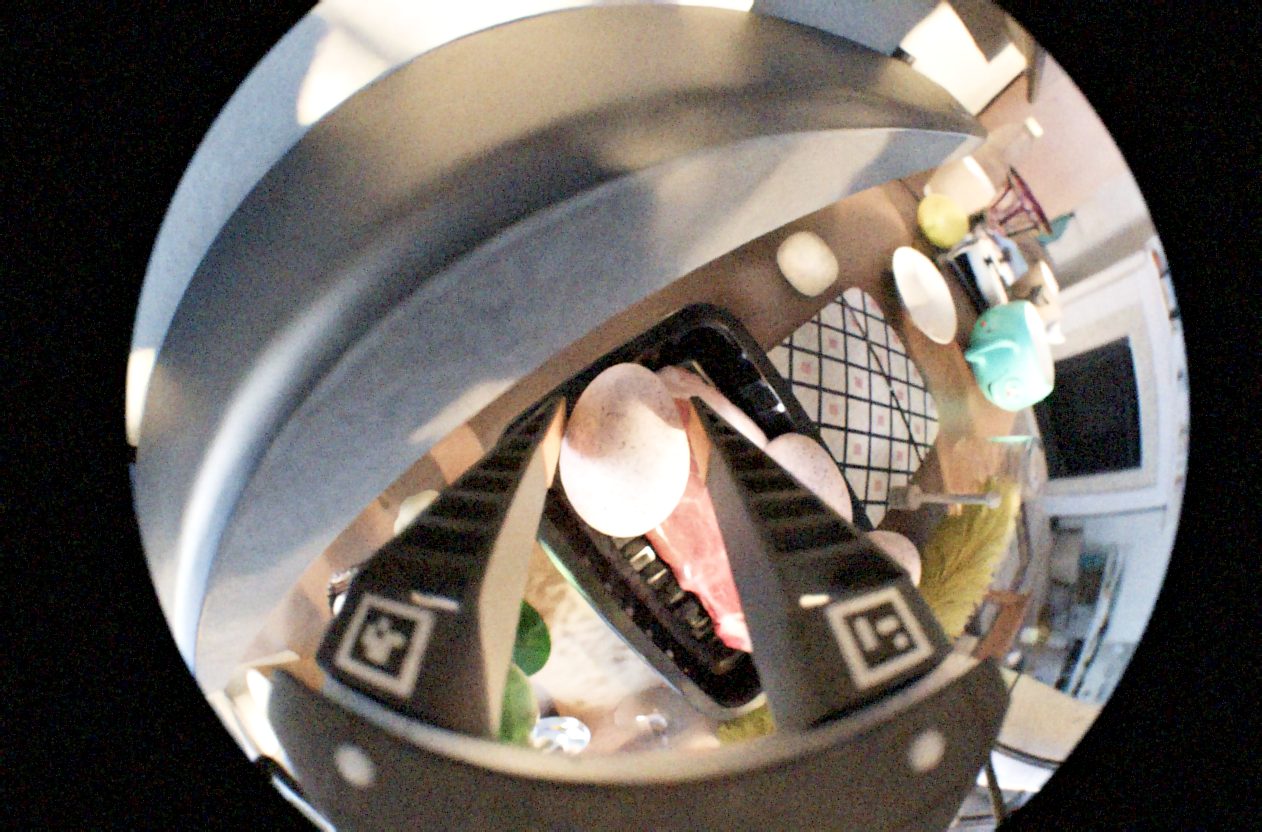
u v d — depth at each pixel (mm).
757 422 219
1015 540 1110
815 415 241
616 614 158
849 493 190
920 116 71
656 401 144
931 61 121
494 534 68
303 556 54
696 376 206
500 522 72
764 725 170
